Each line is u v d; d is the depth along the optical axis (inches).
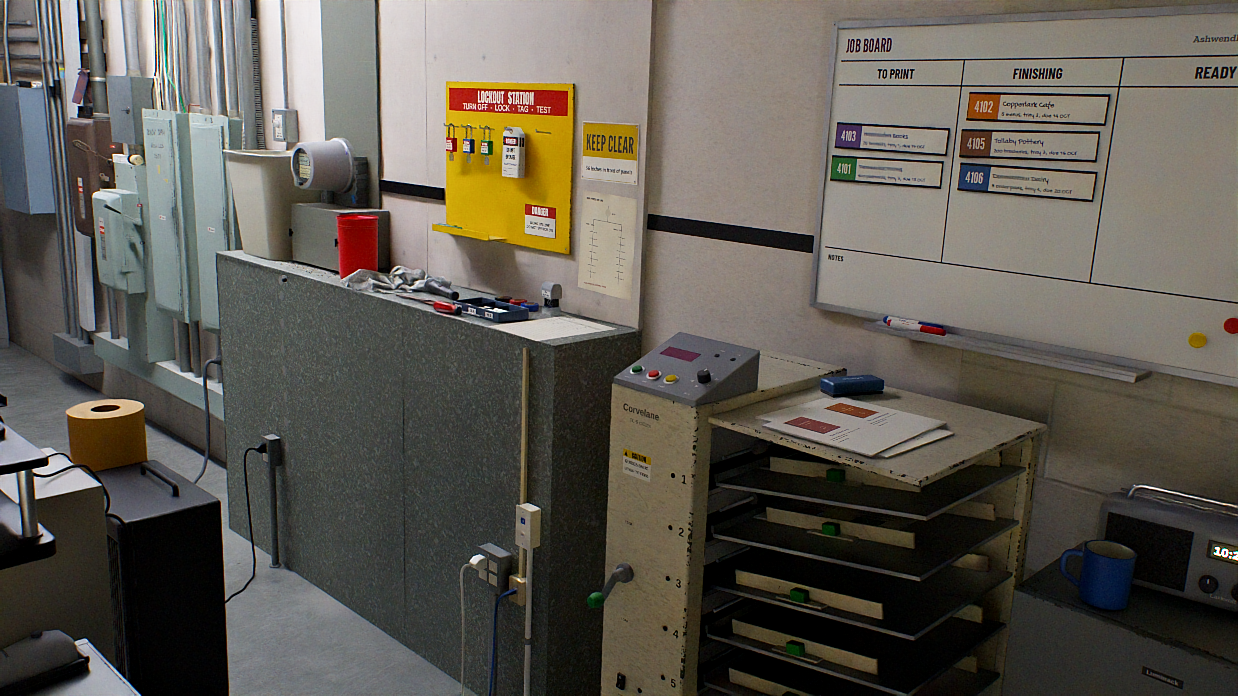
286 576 148.25
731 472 77.98
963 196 83.29
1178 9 70.81
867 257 90.20
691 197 104.17
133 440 119.75
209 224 168.79
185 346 190.65
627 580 80.40
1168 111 72.12
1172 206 72.72
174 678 109.85
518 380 107.17
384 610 132.95
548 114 115.83
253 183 145.85
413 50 132.74
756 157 97.83
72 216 226.67
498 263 126.39
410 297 122.38
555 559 108.14
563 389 104.51
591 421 108.35
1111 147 74.99
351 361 130.50
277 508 150.95
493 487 112.78
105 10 200.65
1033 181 79.07
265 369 147.72
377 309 124.55
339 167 140.42
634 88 106.60
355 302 127.90
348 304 129.14
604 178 111.30
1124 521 70.90
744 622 78.24
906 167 86.31
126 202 187.49
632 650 81.79
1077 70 75.94
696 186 103.51
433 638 125.53
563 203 116.09
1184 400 74.38
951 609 70.55
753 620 81.49
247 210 149.03
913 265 87.20
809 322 96.08
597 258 113.84
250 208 148.22
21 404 223.55
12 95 230.13
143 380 215.89
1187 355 73.33
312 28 149.15
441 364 116.63
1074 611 68.66
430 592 124.64
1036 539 83.48
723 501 77.83
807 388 83.13
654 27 104.28
